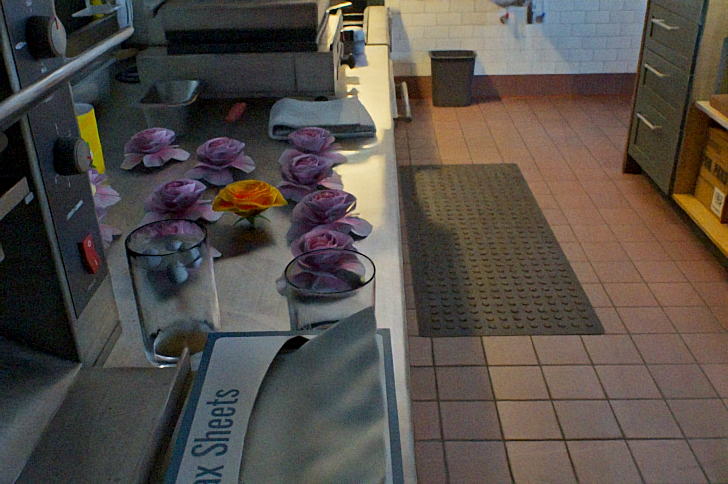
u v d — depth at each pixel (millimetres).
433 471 1746
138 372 567
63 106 542
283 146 1180
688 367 2083
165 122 1218
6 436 488
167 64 1348
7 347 556
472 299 2438
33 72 494
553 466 1750
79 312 567
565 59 4505
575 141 3848
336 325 570
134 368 571
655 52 3006
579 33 4428
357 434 469
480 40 4462
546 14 4380
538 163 3570
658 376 2050
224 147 1057
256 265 821
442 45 4482
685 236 2828
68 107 550
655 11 2996
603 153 3677
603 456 1775
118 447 491
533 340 2225
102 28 1748
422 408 1955
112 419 517
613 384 2024
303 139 1089
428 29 4438
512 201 3153
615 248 2752
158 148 1110
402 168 3536
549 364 2115
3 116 287
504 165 3541
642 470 1729
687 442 1812
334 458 460
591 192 3235
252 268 815
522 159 3625
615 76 4547
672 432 1843
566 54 4490
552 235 2854
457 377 2071
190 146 1192
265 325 710
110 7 1117
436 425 1893
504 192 3236
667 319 2309
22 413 509
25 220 515
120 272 813
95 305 602
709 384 2011
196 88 1276
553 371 2084
